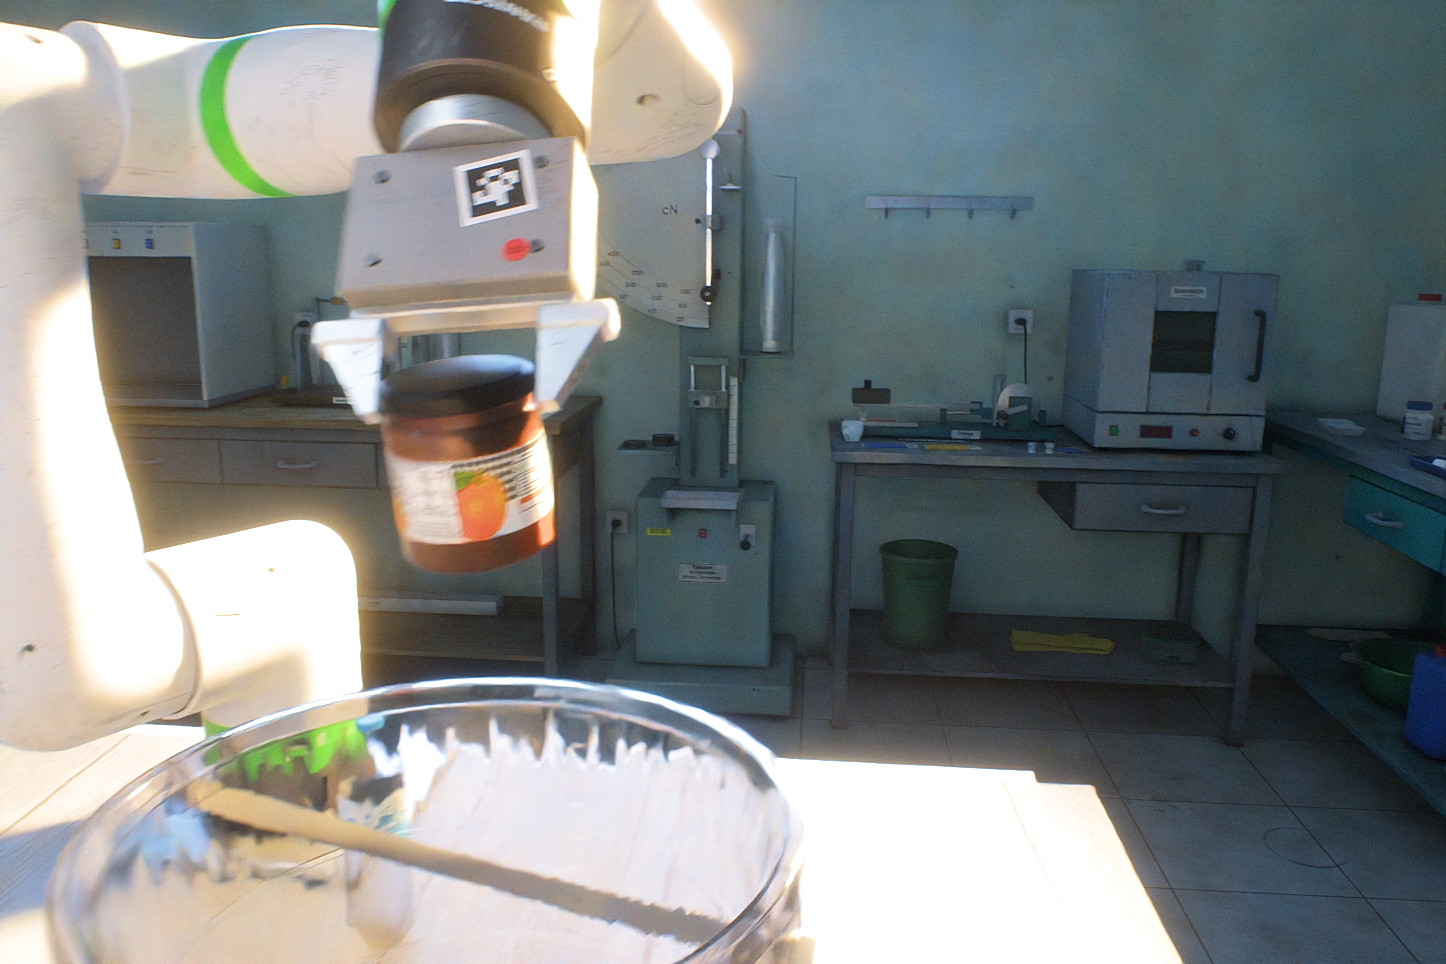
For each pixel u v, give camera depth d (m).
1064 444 3.081
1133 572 3.511
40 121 0.741
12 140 0.726
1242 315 2.842
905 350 3.438
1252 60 3.176
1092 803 1.033
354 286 0.466
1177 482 2.894
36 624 0.757
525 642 3.249
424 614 3.489
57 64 0.750
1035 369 3.412
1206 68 3.192
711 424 3.278
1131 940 0.825
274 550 0.925
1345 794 2.746
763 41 3.293
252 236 3.376
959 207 3.331
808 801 1.034
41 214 0.744
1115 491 2.912
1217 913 2.242
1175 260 3.308
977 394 3.444
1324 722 3.176
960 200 3.326
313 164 0.794
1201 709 3.265
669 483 3.386
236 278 3.290
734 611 3.231
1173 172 3.259
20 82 0.728
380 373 0.467
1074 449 2.977
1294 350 3.328
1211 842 2.518
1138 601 3.528
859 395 3.182
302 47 0.770
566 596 3.706
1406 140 3.180
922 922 0.847
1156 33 3.186
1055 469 2.917
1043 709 3.260
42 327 0.752
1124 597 3.530
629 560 3.660
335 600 0.948
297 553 0.936
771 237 3.121
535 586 3.709
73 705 0.777
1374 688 2.829
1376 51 3.140
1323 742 3.044
